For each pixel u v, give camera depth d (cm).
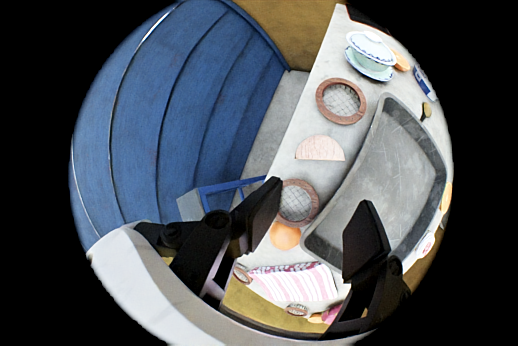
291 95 99.5
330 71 15.0
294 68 89.3
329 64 14.6
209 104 63.1
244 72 67.1
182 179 74.3
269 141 117.4
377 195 13.6
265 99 103.6
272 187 6.2
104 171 21.1
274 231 22.1
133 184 41.5
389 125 10.9
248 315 49.7
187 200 54.0
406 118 6.8
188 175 77.5
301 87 92.9
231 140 98.0
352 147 15.9
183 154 66.7
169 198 70.1
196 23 16.7
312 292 19.0
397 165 10.9
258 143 124.1
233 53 49.3
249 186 135.2
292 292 22.3
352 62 10.5
